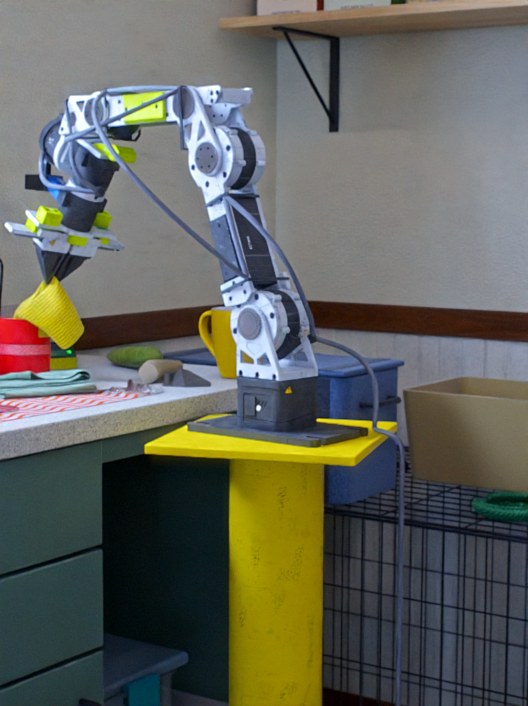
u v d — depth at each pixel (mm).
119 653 2142
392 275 2997
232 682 1872
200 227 2919
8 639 1733
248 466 1815
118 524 2470
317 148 3073
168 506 2404
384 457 2504
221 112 1922
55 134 2089
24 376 2028
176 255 2858
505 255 2848
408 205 2961
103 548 2495
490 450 2528
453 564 2975
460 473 2571
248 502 1820
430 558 3005
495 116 2834
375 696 3112
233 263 1841
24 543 1746
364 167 3012
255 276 1848
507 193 2834
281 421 1807
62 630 1815
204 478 2355
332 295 3084
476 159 2865
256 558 1822
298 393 1821
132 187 2729
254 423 1828
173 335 2848
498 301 2865
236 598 1850
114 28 2655
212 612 2370
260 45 3055
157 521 2420
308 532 1828
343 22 2760
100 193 2040
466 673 2980
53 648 1803
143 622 2458
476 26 2811
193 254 2905
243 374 1841
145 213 2767
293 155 3109
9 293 2471
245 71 3015
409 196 2958
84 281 2632
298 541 1820
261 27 2849
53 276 2126
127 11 2683
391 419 2516
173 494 2395
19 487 1732
